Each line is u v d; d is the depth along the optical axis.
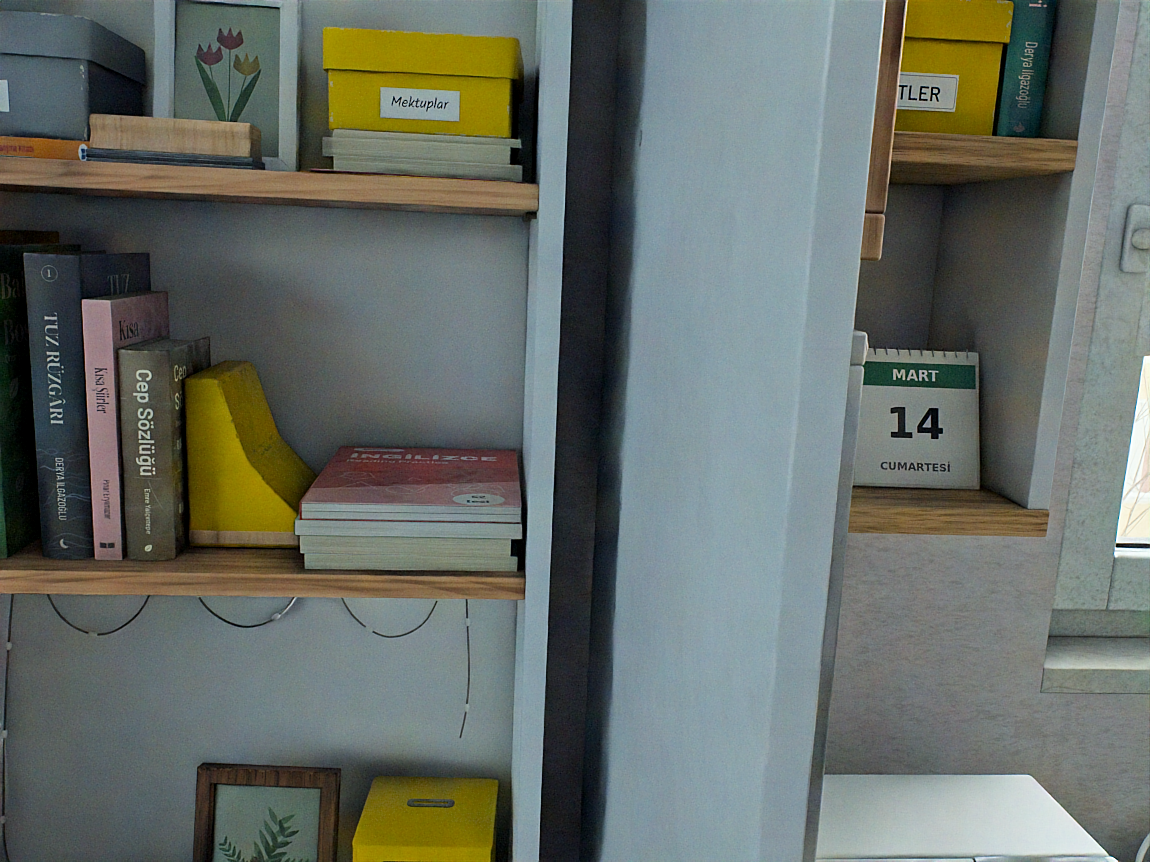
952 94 0.738
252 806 0.914
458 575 0.742
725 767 0.414
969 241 0.883
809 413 0.332
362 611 0.973
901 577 1.034
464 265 0.916
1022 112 0.756
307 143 0.884
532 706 0.760
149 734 0.980
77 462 0.728
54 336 0.708
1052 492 1.029
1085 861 0.857
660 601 0.585
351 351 0.923
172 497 0.741
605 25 0.905
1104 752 1.093
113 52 0.772
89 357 0.712
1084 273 0.986
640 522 0.674
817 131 0.316
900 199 0.934
